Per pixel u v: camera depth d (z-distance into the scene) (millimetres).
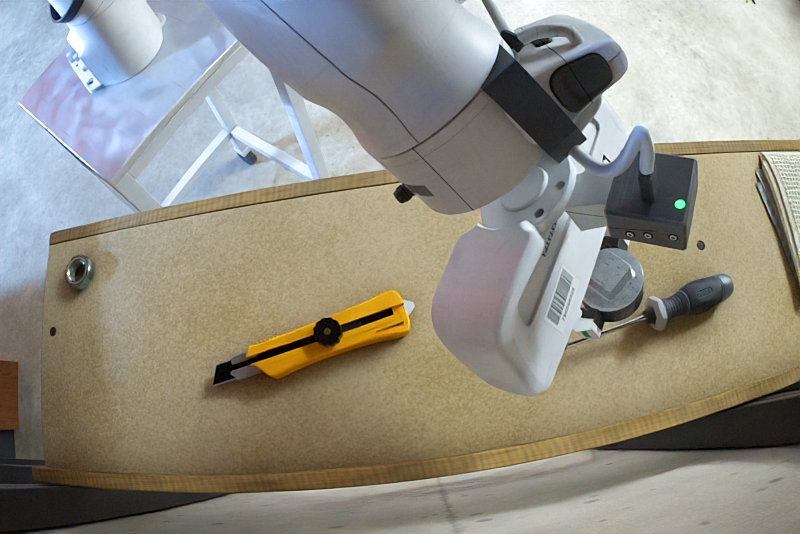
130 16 644
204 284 476
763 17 1744
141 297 476
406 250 474
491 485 626
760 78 1615
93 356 458
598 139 299
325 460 417
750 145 493
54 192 1620
